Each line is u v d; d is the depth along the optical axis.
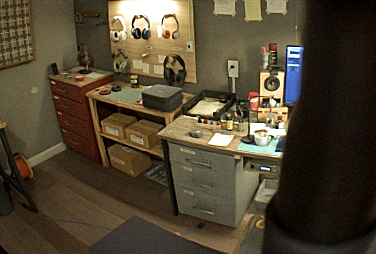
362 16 0.063
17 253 0.871
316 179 0.072
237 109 1.808
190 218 1.630
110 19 2.359
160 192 1.914
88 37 2.544
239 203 1.554
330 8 0.067
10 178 1.460
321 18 0.069
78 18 2.571
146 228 0.262
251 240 1.405
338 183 0.069
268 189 1.954
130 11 2.262
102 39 2.470
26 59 1.977
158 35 2.186
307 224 0.075
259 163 1.346
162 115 1.805
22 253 0.894
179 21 2.101
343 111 0.067
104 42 2.465
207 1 2.035
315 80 0.071
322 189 0.071
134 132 1.994
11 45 1.829
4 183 1.538
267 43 1.914
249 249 1.321
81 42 2.595
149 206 1.727
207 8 2.042
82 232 1.310
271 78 1.640
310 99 0.073
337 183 0.069
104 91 2.120
